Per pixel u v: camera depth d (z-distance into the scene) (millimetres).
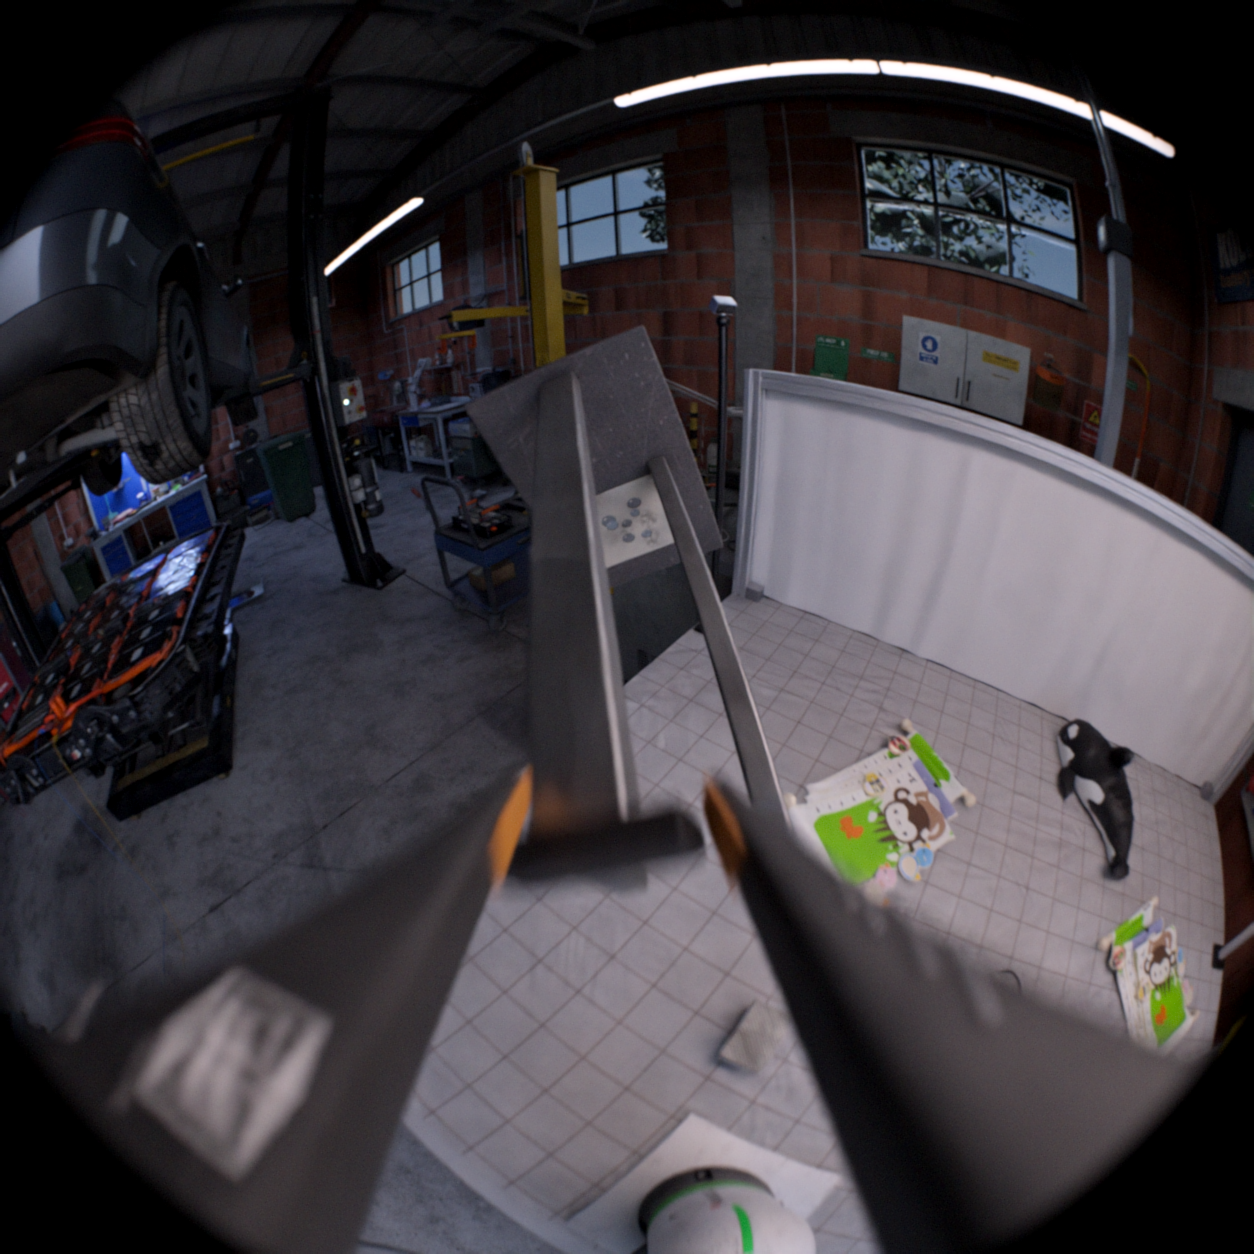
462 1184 520
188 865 1270
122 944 796
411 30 1099
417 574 3347
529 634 136
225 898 1201
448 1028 427
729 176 2278
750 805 83
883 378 2546
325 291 2059
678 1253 91
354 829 1589
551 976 505
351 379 2455
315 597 3170
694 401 3579
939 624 940
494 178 3218
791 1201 188
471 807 78
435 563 3478
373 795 1738
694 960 519
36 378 281
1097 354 1386
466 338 4754
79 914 766
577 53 1978
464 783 1813
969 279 1764
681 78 1181
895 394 747
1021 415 1868
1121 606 583
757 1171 241
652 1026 442
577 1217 196
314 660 2516
